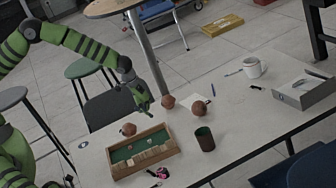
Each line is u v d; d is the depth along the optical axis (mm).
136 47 5337
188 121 2055
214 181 2776
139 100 1864
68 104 4574
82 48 1726
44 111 4631
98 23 6830
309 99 1810
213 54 4408
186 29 5279
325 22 4164
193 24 5344
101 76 4923
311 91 1801
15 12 7093
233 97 2101
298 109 1834
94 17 3062
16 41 1694
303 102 1801
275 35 4294
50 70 5696
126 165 1846
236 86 2181
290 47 3973
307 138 2825
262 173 2020
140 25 3330
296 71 2108
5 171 1296
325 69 3456
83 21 7244
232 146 1778
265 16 4788
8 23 7128
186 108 2164
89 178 1931
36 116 3149
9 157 1505
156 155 1843
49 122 4358
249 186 2631
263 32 4449
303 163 1487
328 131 2814
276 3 5004
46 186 1585
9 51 1704
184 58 4568
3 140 1782
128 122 2090
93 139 2216
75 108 4431
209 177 1679
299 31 4189
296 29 4249
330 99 1824
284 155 2761
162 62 4675
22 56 1733
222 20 4968
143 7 5513
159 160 1855
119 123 2266
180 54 4693
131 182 1803
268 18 4713
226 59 4210
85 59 3237
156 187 1720
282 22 4500
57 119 4354
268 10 4910
